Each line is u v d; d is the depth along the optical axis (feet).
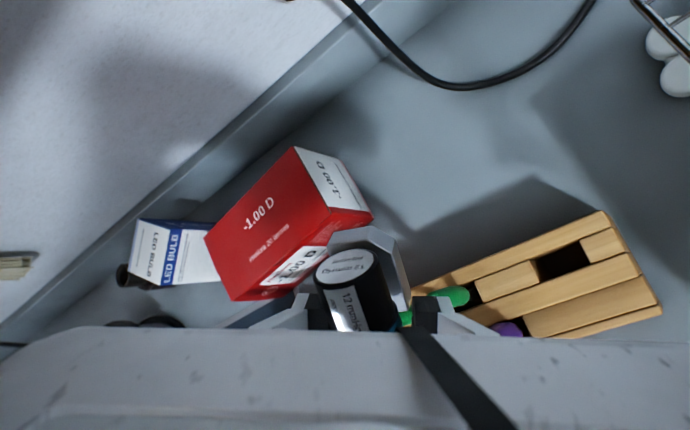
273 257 1.438
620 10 1.190
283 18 1.331
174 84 1.416
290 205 1.417
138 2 1.120
